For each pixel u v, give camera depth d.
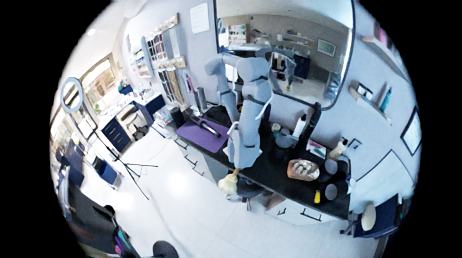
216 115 0.875
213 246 0.875
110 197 1.042
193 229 0.988
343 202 0.401
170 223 1.004
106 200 0.980
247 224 1.032
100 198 0.956
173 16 0.449
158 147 1.728
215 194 1.260
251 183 0.839
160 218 1.025
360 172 0.552
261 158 0.627
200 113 0.871
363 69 0.224
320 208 0.416
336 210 0.386
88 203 0.393
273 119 0.800
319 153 0.616
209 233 0.970
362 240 0.457
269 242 0.881
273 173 0.567
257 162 0.612
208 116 0.876
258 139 0.368
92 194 0.927
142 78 1.500
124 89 1.971
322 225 0.885
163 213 1.072
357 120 0.408
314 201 0.446
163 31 0.603
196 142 0.711
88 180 1.093
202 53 0.685
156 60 0.914
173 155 1.620
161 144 1.768
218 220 1.067
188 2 0.343
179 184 1.332
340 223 0.819
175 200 1.194
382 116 0.196
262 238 0.919
